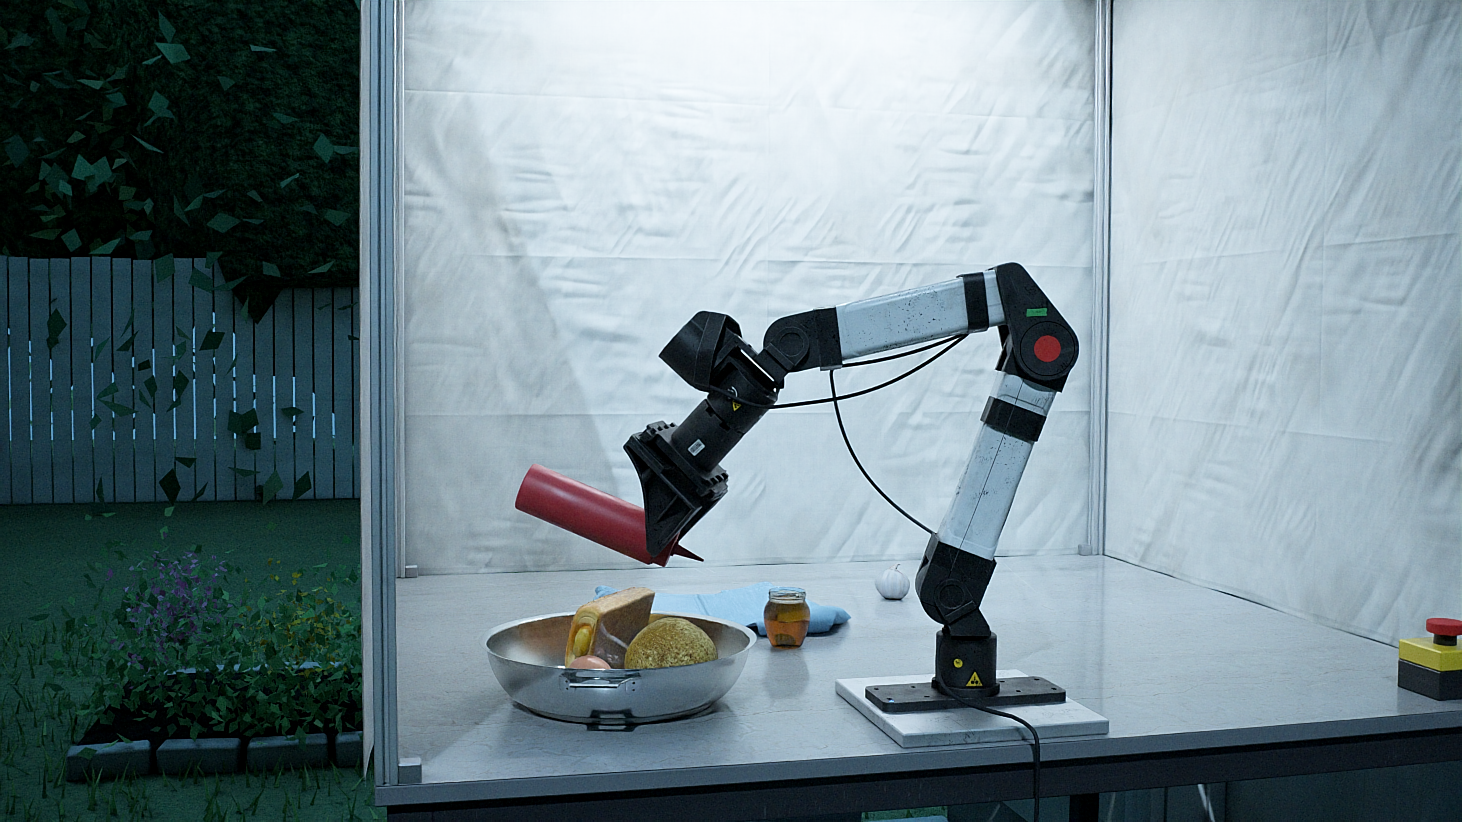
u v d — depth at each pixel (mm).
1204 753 1359
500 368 2230
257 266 9628
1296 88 1904
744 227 2310
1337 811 2139
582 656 1424
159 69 10255
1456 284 1611
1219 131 2099
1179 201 2208
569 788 1206
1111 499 2442
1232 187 2070
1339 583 1821
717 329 1385
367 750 1223
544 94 2224
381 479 1163
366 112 1227
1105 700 1463
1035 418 1372
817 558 2361
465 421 2218
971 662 1383
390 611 1165
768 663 1628
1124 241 2389
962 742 1301
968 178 2394
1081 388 2462
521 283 2233
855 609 1957
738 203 2306
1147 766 1345
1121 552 2408
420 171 2186
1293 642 1743
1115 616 1911
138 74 10551
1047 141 2423
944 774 1297
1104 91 2424
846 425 2363
